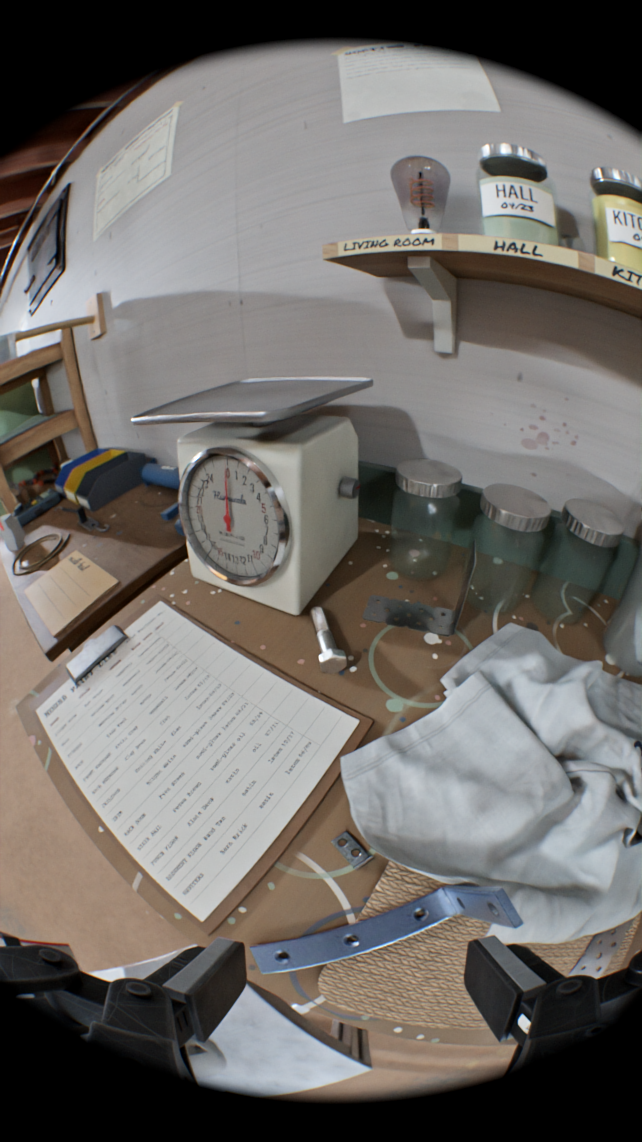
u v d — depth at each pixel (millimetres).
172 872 155
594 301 195
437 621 354
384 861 175
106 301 532
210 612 377
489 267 198
